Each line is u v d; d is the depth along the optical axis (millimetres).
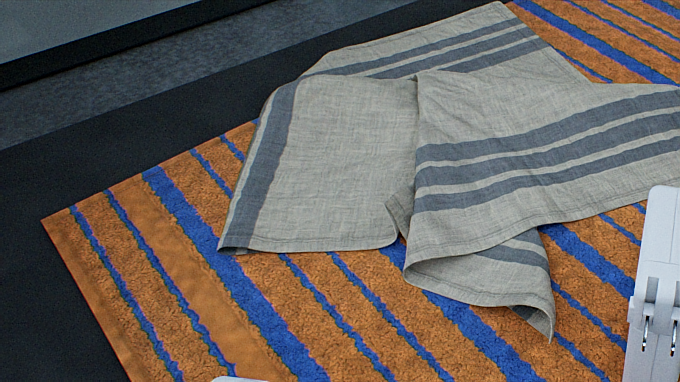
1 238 505
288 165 538
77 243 494
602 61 625
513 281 448
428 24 680
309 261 477
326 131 556
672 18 670
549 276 451
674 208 363
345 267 472
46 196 534
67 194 534
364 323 441
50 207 525
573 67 618
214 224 503
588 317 440
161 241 493
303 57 650
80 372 428
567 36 654
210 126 585
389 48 648
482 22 671
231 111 598
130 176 546
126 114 599
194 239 494
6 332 449
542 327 433
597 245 479
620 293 451
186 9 714
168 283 467
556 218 490
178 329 442
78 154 566
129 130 585
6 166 558
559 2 695
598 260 471
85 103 618
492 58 631
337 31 678
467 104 561
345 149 550
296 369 420
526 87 577
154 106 606
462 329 436
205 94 615
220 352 430
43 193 536
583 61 626
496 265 465
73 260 483
